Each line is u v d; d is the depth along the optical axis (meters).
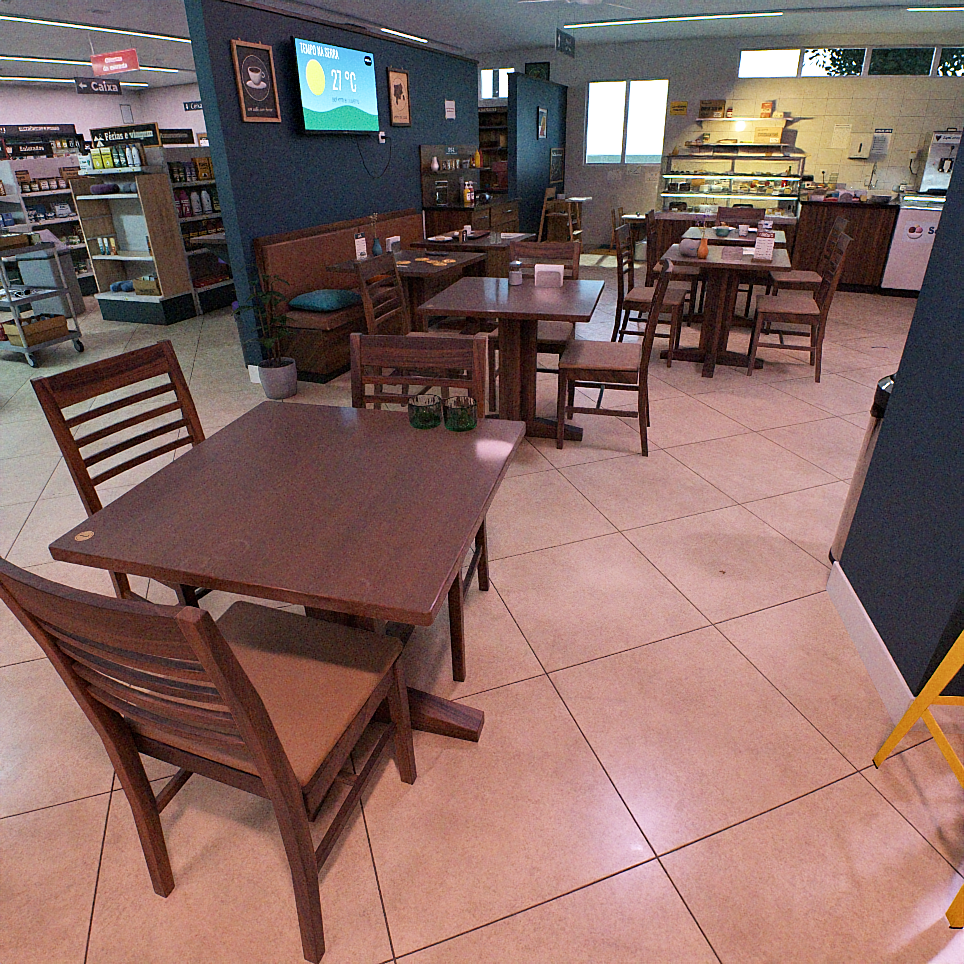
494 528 2.556
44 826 1.423
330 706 1.171
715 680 1.805
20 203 6.307
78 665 0.996
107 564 1.120
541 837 1.400
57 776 1.546
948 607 1.452
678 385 4.007
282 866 1.347
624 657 1.898
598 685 1.802
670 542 2.439
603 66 8.626
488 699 1.765
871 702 1.710
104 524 1.213
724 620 2.034
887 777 1.499
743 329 5.193
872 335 5.010
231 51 3.406
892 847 1.341
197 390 4.120
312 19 3.927
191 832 1.417
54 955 1.175
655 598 2.141
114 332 5.590
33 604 0.850
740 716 1.687
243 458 1.464
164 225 5.502
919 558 1.595
